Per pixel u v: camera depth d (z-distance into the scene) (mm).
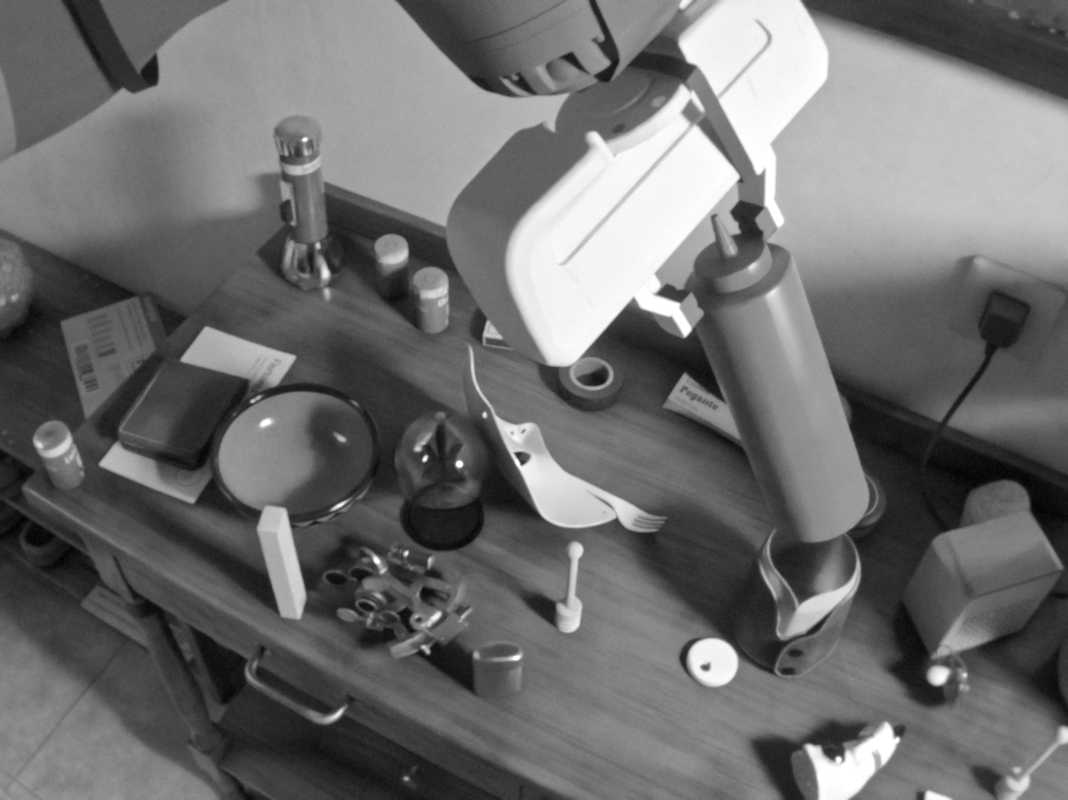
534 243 424
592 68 398
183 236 1425
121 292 1559
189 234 1415
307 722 1450
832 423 549
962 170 830
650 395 1060
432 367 1074
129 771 1578
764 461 561
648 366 1085
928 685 858
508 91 413
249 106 1192
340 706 918
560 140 440
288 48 1104
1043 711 840
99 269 1597
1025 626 885
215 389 1017
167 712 1651
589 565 930
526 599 906
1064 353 889
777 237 966
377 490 974
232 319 1109
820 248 951
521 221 419
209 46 1158
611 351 1097
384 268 1104
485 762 819
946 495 990
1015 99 768
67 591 1785
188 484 965
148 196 1405
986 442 975
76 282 1571
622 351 1098
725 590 917
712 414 1018
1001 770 806
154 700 1663
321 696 980
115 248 1534
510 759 810
